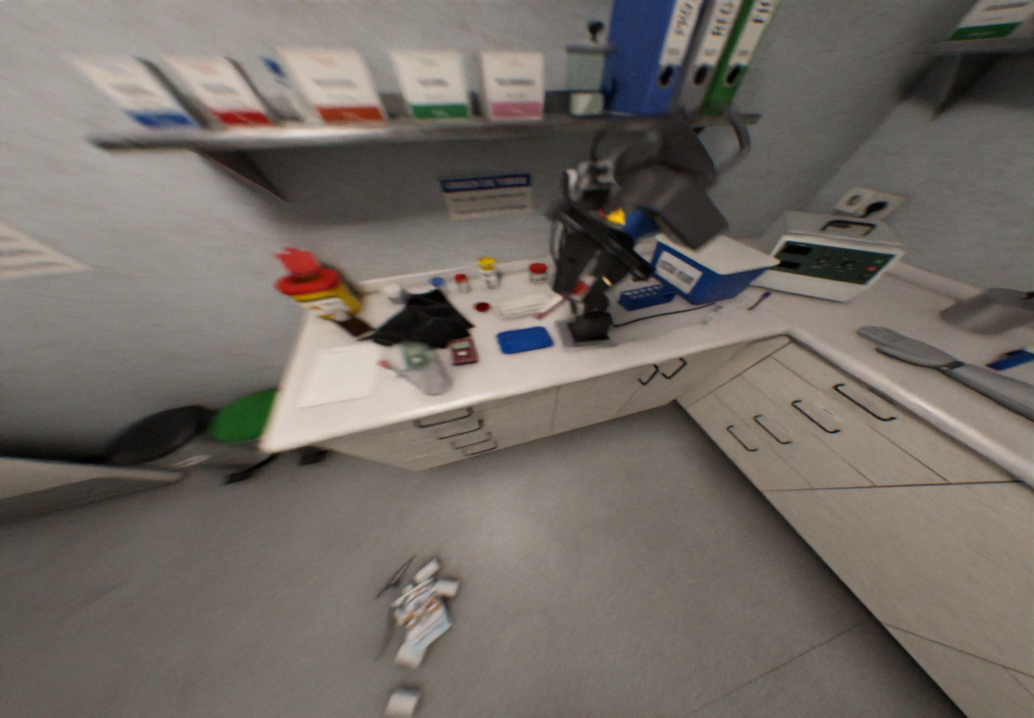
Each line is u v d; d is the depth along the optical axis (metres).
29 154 0.452
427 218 0.723
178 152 0.496
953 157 0.757
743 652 0.851
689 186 0.186
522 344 0.688
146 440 0.947
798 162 0.894
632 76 0.485
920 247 0.863
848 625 0.892
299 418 0.541
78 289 0.644
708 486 1.199
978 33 0.595
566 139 0.650
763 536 1.067
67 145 0.455
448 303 0.811
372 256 0.773
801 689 0.799
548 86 0.557
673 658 0.843
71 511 1.140
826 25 0.595
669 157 0.253
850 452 0.750
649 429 1.396
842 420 0.741
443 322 0.670
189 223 0.592
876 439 0.686
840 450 0.772
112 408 1.015
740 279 0.730
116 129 0.454
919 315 0.768
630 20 0.451
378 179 0.617
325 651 0.856
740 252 0.732
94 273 0.625
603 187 0.462
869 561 0.802
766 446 0.998
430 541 1.060
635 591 0.954
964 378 0.583
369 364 0.641
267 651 0.857
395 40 0.453
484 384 0.600
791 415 0.870
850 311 0.783
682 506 1.143
